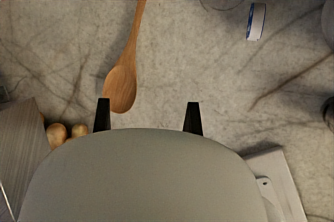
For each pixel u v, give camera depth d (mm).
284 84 393
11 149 333
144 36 410
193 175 86
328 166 412
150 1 397
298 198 418
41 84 459
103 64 432
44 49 442
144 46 414
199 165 89
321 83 385
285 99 398
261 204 96
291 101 398
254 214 89
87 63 436
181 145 93
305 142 409
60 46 437
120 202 78
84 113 458
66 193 83
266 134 416
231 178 91
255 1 373
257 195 96
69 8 419
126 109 432
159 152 89
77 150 93
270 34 380
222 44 394
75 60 438
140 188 81
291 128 407
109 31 417
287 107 401
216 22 388
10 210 320
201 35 396
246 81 401
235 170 95
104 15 413
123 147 90
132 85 423
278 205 420
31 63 452
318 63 379
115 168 85
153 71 421
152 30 406
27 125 362
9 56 456
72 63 440
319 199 426
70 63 441
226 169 93
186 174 86
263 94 402
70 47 434
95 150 91
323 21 349
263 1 372
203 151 94
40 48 443
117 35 417
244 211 86
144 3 384
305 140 408
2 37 450
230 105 414
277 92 398
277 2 369
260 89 401
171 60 412
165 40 407
